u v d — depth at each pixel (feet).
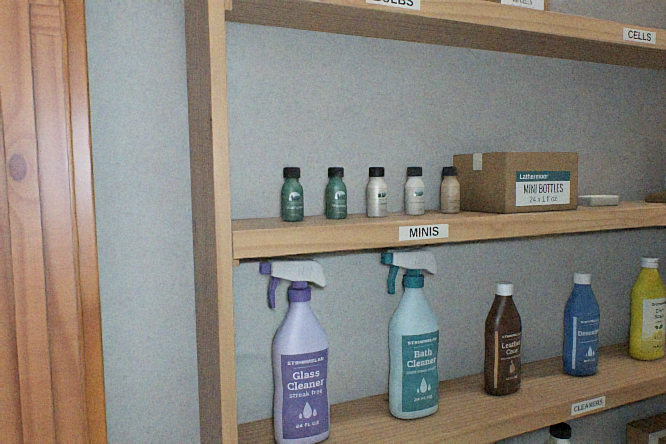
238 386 2.753
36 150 1.631
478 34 2.832
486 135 3.322
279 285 2.808
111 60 2.386
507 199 2.710
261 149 2.712
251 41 2.649
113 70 2.393
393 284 2.690
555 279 3.670
